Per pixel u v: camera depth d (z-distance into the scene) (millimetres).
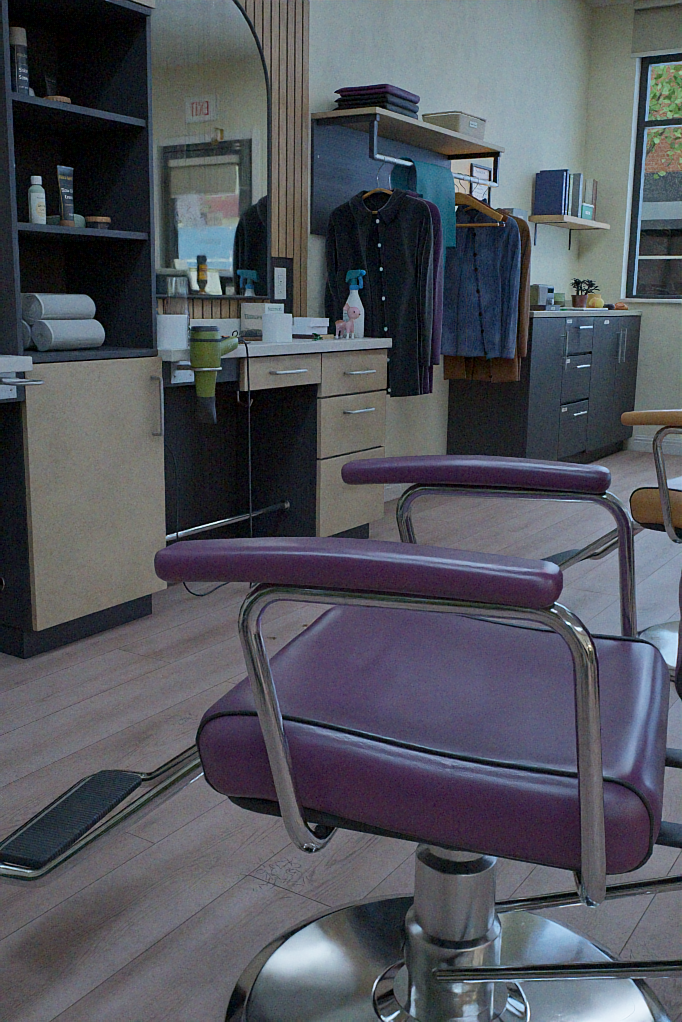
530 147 5810
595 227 6294
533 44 5673
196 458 3660
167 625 3002
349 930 1509
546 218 5844
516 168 5686
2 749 2169
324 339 3729
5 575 2680
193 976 1455
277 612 3143
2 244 2477
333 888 1678
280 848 1798
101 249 2954
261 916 1599
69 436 2661
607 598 3345
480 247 4681
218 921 1584
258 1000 1360
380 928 1511
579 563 3785
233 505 3876
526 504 4863
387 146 4488
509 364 4814
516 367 4809
